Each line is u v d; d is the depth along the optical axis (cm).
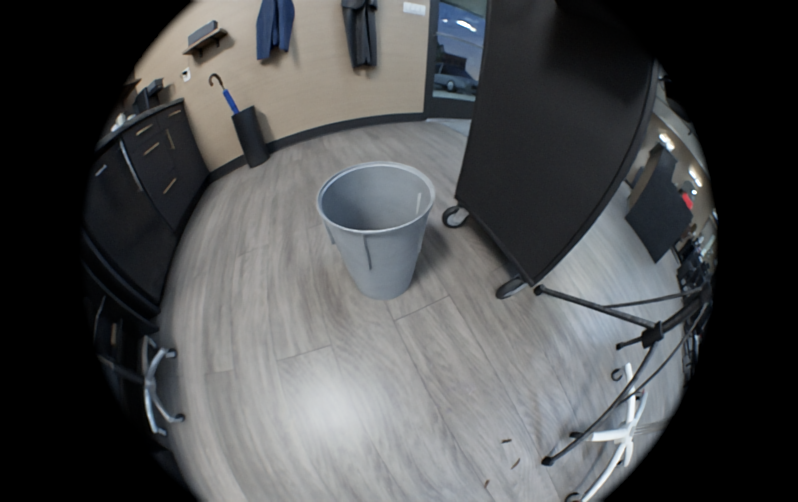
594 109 11.4
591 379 28.9
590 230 74.1
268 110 95.7
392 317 48.1
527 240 36.8
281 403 30.8
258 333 41.8
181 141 52.3
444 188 84.7
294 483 15.3
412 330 46.0
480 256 60.8
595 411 20.2
